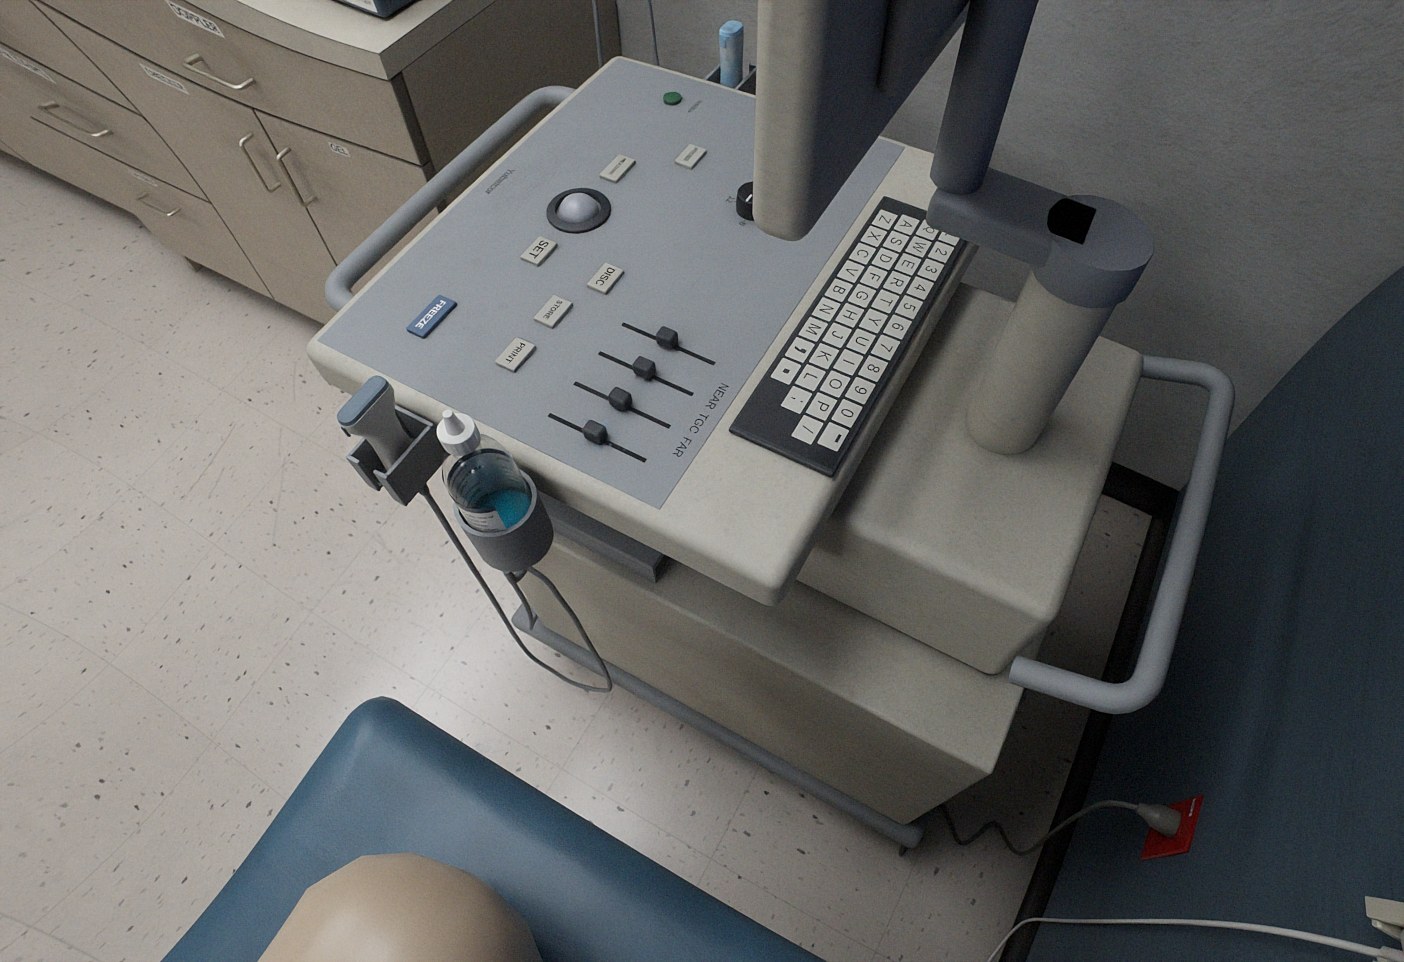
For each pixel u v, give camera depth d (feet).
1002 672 2.643
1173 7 2.889
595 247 2.538
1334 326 3.520
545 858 1.833
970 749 2.518
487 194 2.673
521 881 1.804
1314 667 2.444
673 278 2.468
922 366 2.543
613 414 2.210
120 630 4.845
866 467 2.353
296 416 5.680
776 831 4.282
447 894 1.347
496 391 2.251
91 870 4.169
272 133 3.845
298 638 4.831
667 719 4.585
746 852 4.229
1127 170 3.489
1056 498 2.297
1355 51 2.809
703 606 2.764
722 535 2.021
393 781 1.916
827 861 4.204
